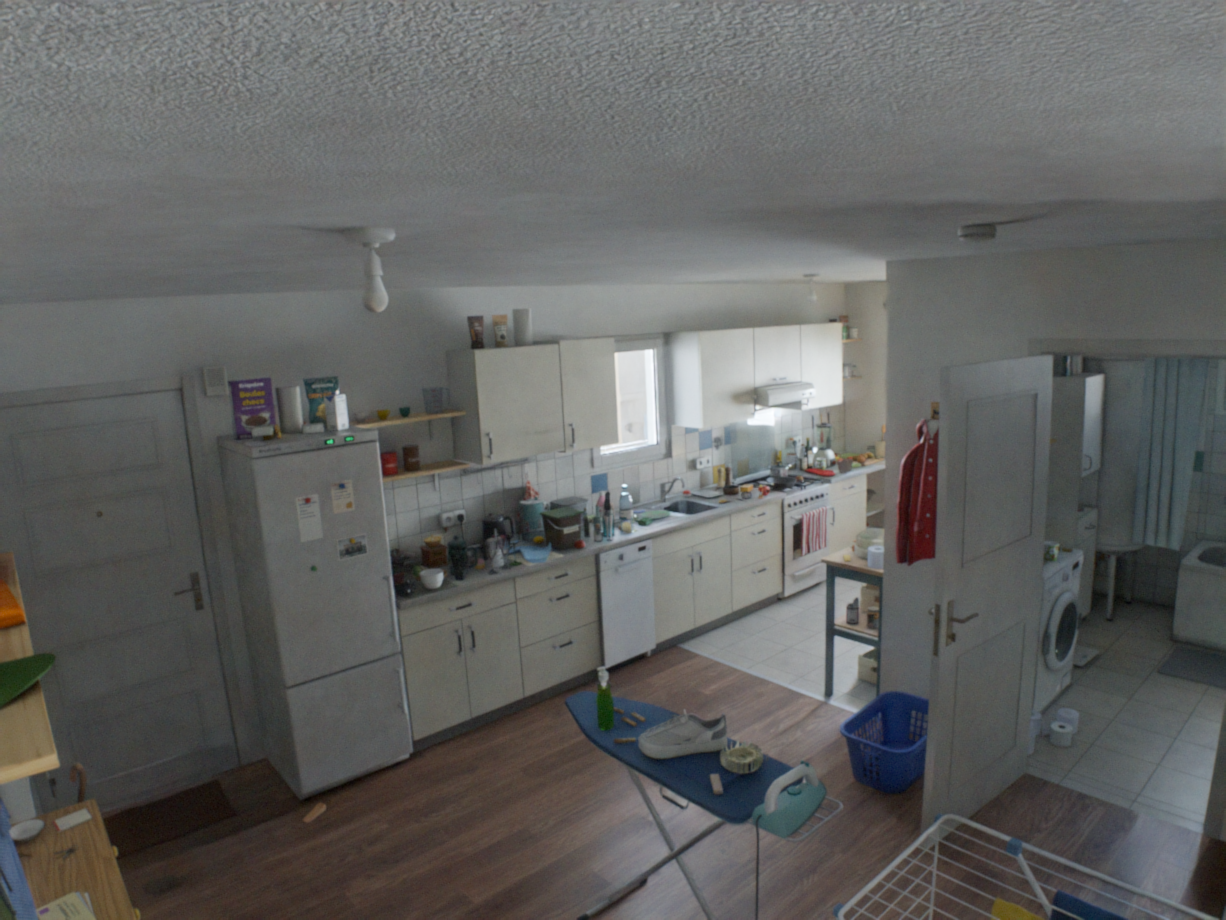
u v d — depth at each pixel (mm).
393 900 3080
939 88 801
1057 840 3199
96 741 3626
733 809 2246
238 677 4071
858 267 4447
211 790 3864
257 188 1172
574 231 2048
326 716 3724
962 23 607
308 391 3881
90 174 964
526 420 4741
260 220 1500
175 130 803
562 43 635
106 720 3652
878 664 4354
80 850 2176
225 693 4034
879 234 2458
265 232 1680
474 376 4498
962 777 3310
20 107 661
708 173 1280
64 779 3537
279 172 1069
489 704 4460
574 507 5145
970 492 3051
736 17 591
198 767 3966
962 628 3140
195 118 766
